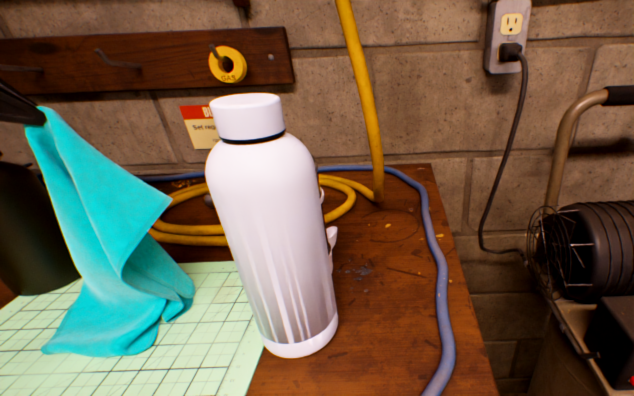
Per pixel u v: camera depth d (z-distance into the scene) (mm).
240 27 554
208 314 329
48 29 550
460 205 746
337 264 395
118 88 581
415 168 643
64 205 262
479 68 594
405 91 613
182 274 349
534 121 647
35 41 541
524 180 716
